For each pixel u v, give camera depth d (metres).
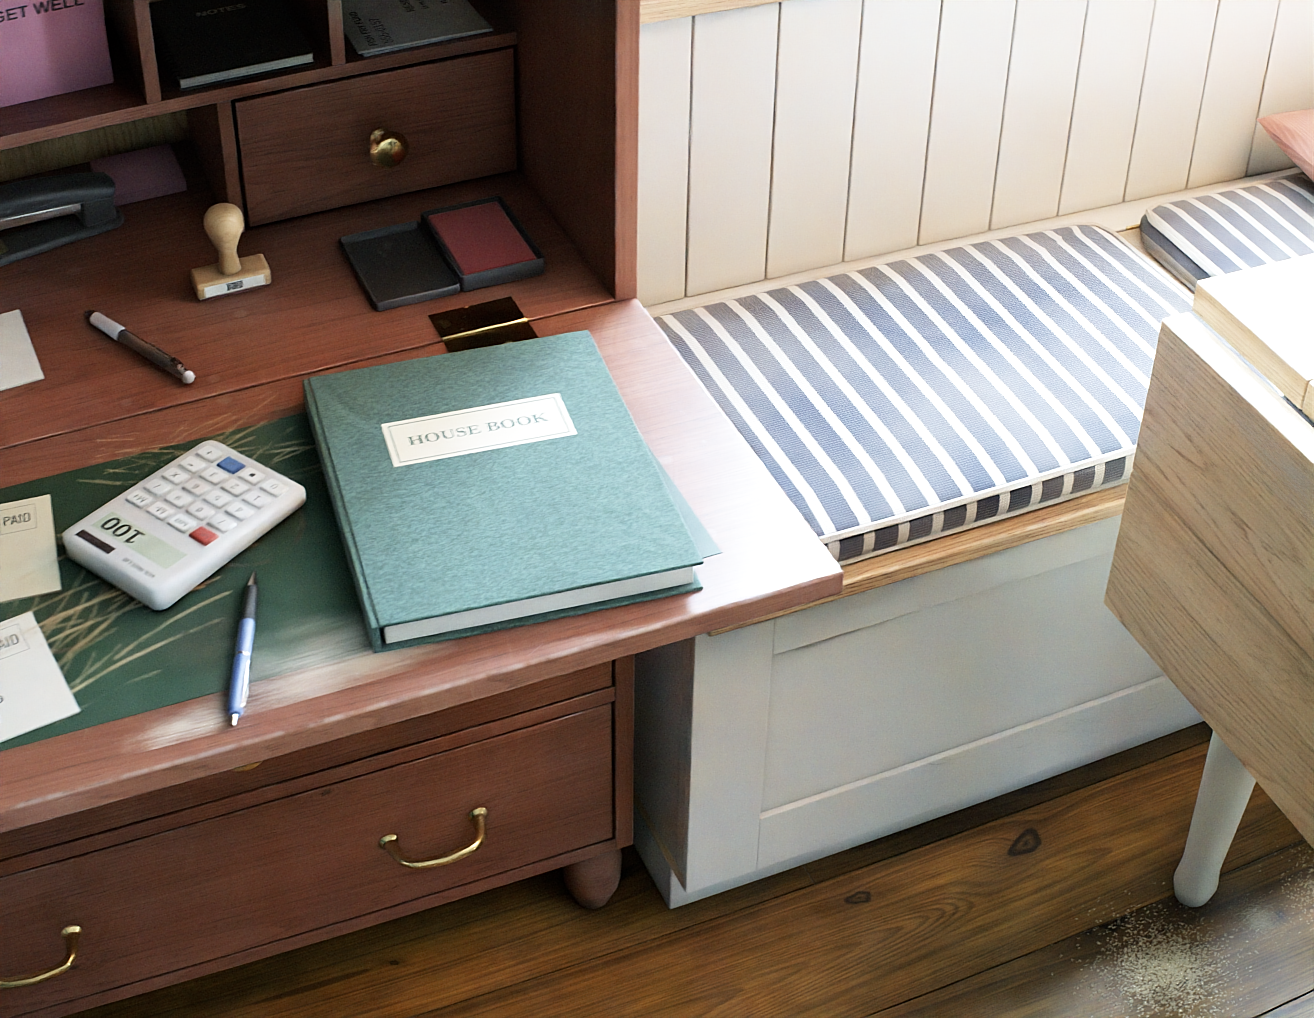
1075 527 1.808
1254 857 2.066
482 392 1.376
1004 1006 1.911
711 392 1.849
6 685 1.166
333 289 1.522
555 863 1.910
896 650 1.849
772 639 1.750
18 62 1.463
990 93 2.065
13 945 1.665
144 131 1.691
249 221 1.585
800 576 1.267
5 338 1.461
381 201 1.629
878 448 1.786
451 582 1.218
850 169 2.053
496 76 1.601
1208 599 1.608
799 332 1.931
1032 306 1.980
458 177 1.646
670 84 1.890
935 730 1.955
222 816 1.679
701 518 1.311
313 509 1.309
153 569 1.224
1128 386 1.874
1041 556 1.844
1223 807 1.900
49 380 1.422
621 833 1.924
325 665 1.192
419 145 1.611
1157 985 1.931
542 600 1.223
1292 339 1.500
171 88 1.501
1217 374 1.518
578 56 1.456
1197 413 1.558
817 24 1.918
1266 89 2.236
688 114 1.921
